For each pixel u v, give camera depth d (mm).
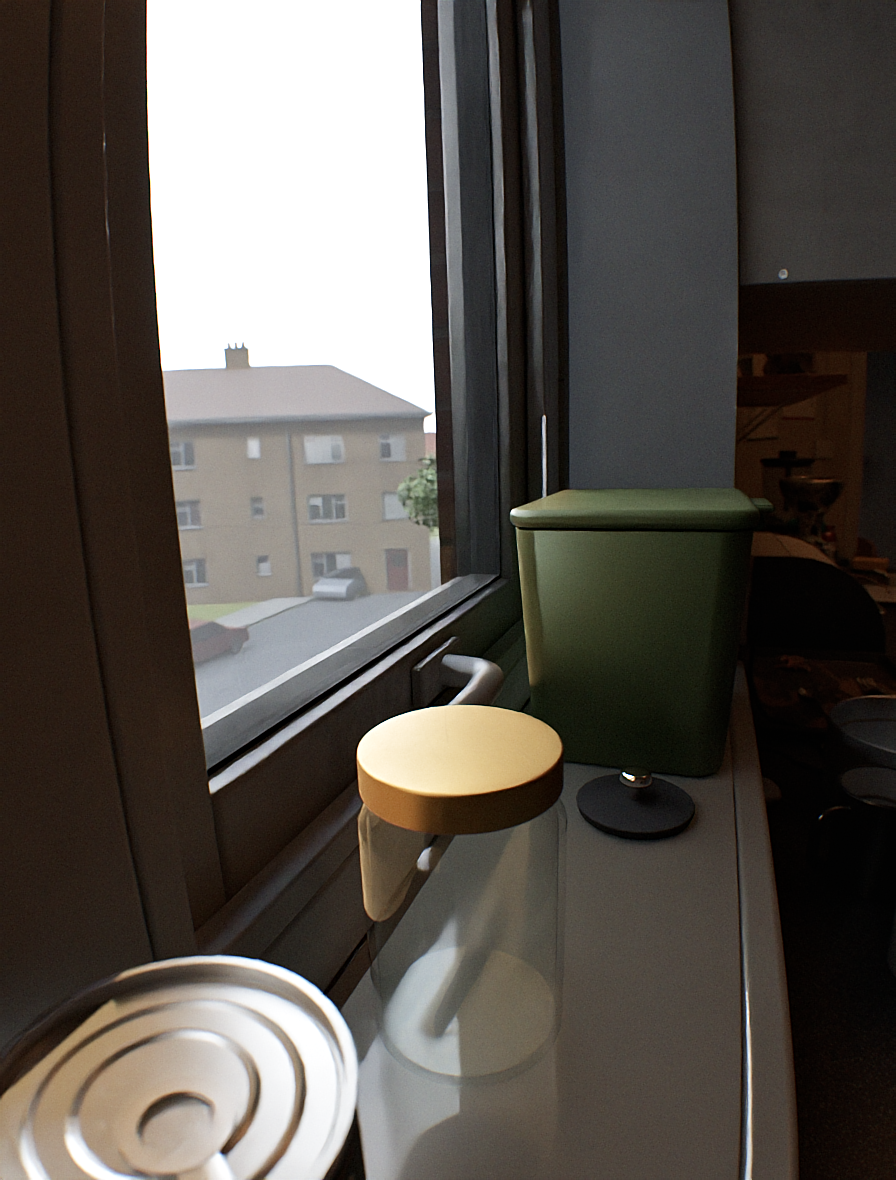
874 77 530
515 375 587
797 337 929
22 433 140
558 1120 211
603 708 453
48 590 149
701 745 436
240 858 250
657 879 342
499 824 206
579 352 653
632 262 620
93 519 160
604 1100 218
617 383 647
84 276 152
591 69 594
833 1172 314
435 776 214
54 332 146
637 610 428
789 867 603
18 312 137
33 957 144
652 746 448
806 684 1052
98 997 140
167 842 187
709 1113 209
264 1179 101
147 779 179
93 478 159
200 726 229
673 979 273
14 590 141
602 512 419
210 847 234
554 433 653
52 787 150
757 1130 200
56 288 148
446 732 246
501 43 523
